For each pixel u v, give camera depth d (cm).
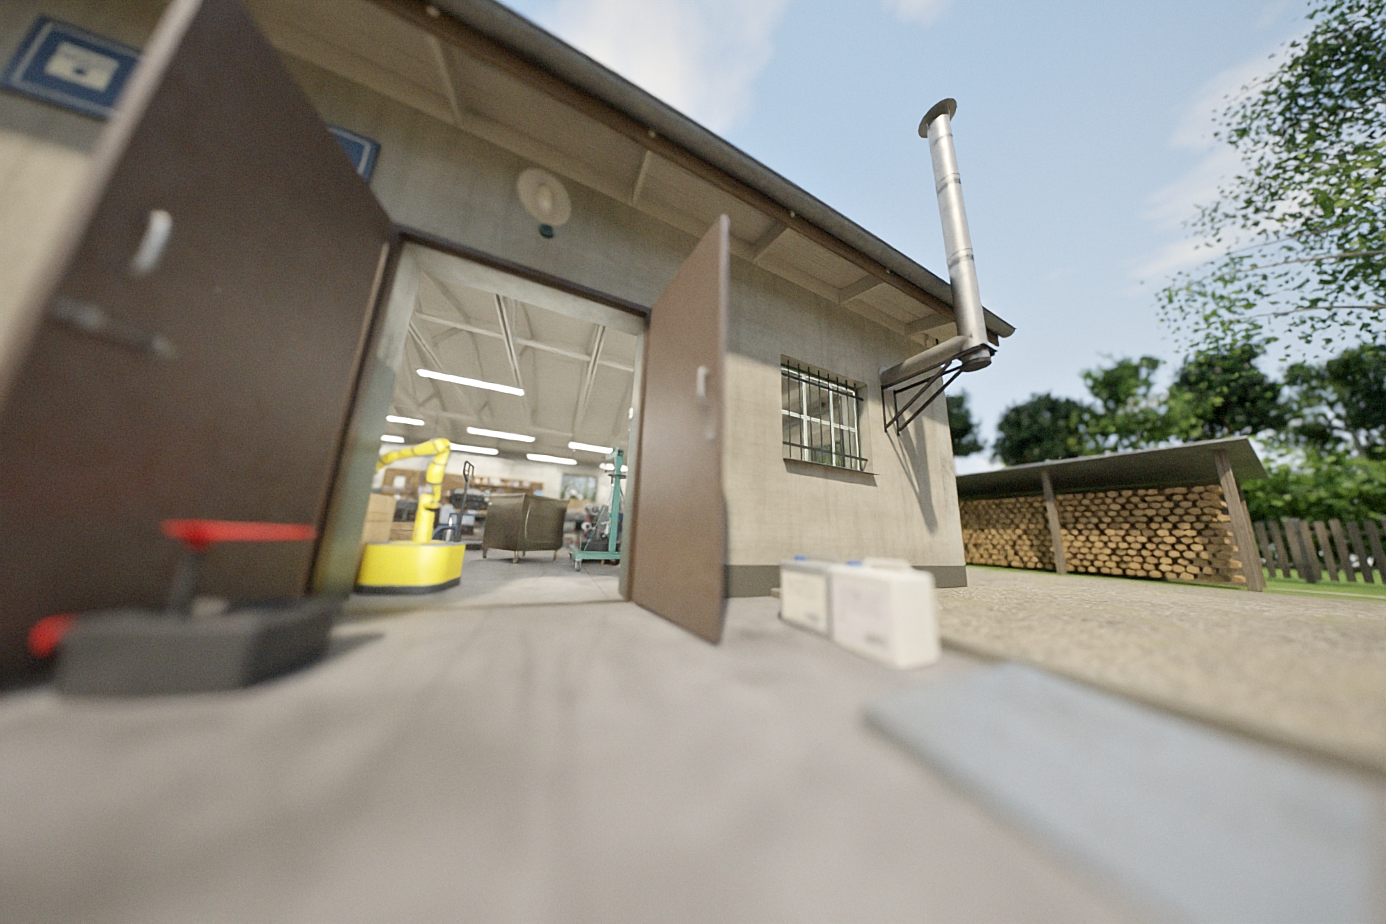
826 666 102.8
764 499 234.5
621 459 350.1
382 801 44.9
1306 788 53.1
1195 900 34.8
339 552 144.7
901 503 302.4
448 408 810.9
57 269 64.0
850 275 290.9
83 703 61.6
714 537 121.6
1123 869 37.9
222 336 93.9
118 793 42.7
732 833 43.0
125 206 72.3
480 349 648.1
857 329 314.5
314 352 123.7
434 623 126.4
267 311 105.6
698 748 60.2
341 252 131.3
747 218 243.0
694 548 132.4
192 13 79.1
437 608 147.3
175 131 79.0
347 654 93.1
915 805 48.9
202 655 66.2
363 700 69.9
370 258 146.6
